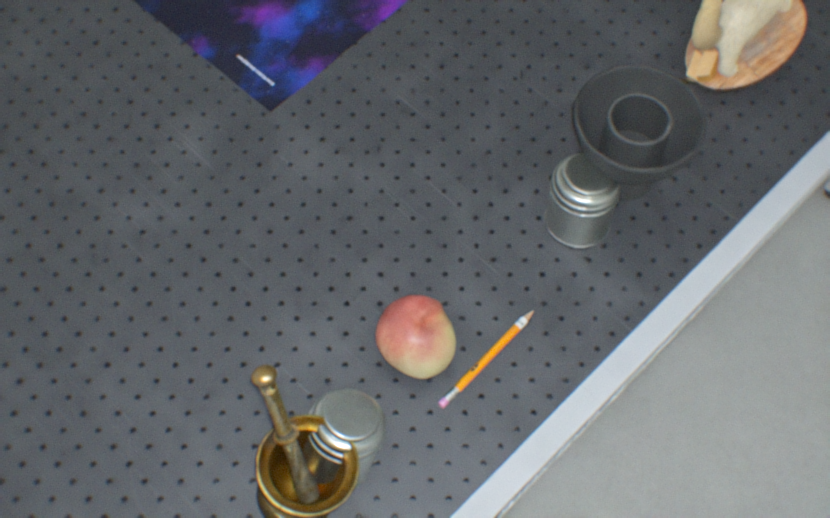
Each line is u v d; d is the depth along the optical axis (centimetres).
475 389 111.9
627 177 111.4
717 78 128.4
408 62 131.8
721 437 189.6
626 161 114.4
